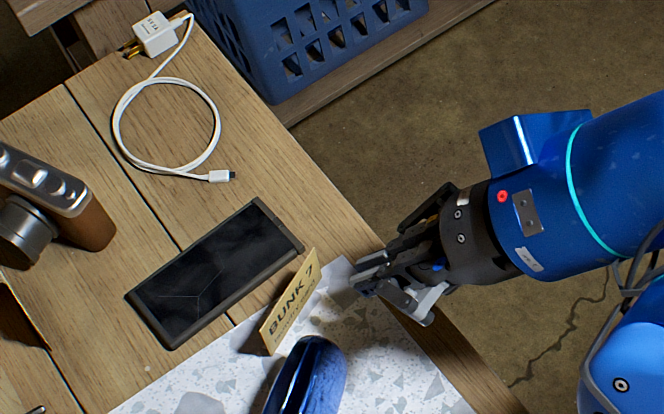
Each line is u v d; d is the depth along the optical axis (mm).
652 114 668
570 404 1714
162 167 1045
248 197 1042
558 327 1783
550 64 2061
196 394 938
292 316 961
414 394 933
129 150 1075
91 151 1076
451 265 785
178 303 973
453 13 1901
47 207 959
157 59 1134
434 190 1926
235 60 1836
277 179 1051
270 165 1060
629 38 2087
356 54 1852
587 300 1806
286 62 1847
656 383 574
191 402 934
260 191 1045
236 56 1826
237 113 1093
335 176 1947
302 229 1022
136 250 1015
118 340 968
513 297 1814
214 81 1116
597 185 684
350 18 1772
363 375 943
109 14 1262
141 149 1075
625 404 591
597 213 689
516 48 2083
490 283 797
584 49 2077
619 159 674
